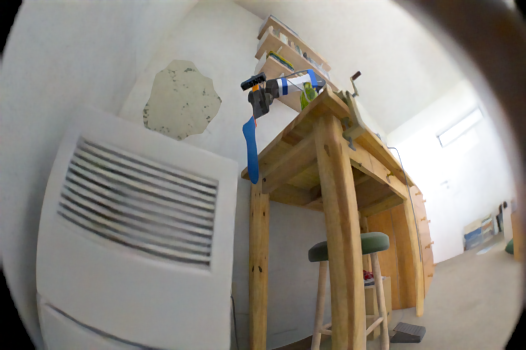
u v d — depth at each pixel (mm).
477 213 1221
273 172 632
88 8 137
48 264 65
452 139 1831
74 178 139
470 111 1480
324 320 731
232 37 1163
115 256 151
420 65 1766
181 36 869
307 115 449
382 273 985
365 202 841
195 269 216
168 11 625
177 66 780
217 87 894
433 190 1951
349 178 373
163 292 174
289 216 864
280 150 582
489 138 1140
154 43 649
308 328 665
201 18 1045
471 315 196
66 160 133
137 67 563
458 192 1628
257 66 1065
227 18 1240
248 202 759
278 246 761
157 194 221
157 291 169
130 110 563
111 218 183
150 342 129
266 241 607
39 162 112
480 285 310
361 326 238
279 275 705
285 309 651
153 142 240
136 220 209
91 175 160
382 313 415
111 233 159
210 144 750
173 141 263
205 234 245
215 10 1192
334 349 230
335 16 1531
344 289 268
